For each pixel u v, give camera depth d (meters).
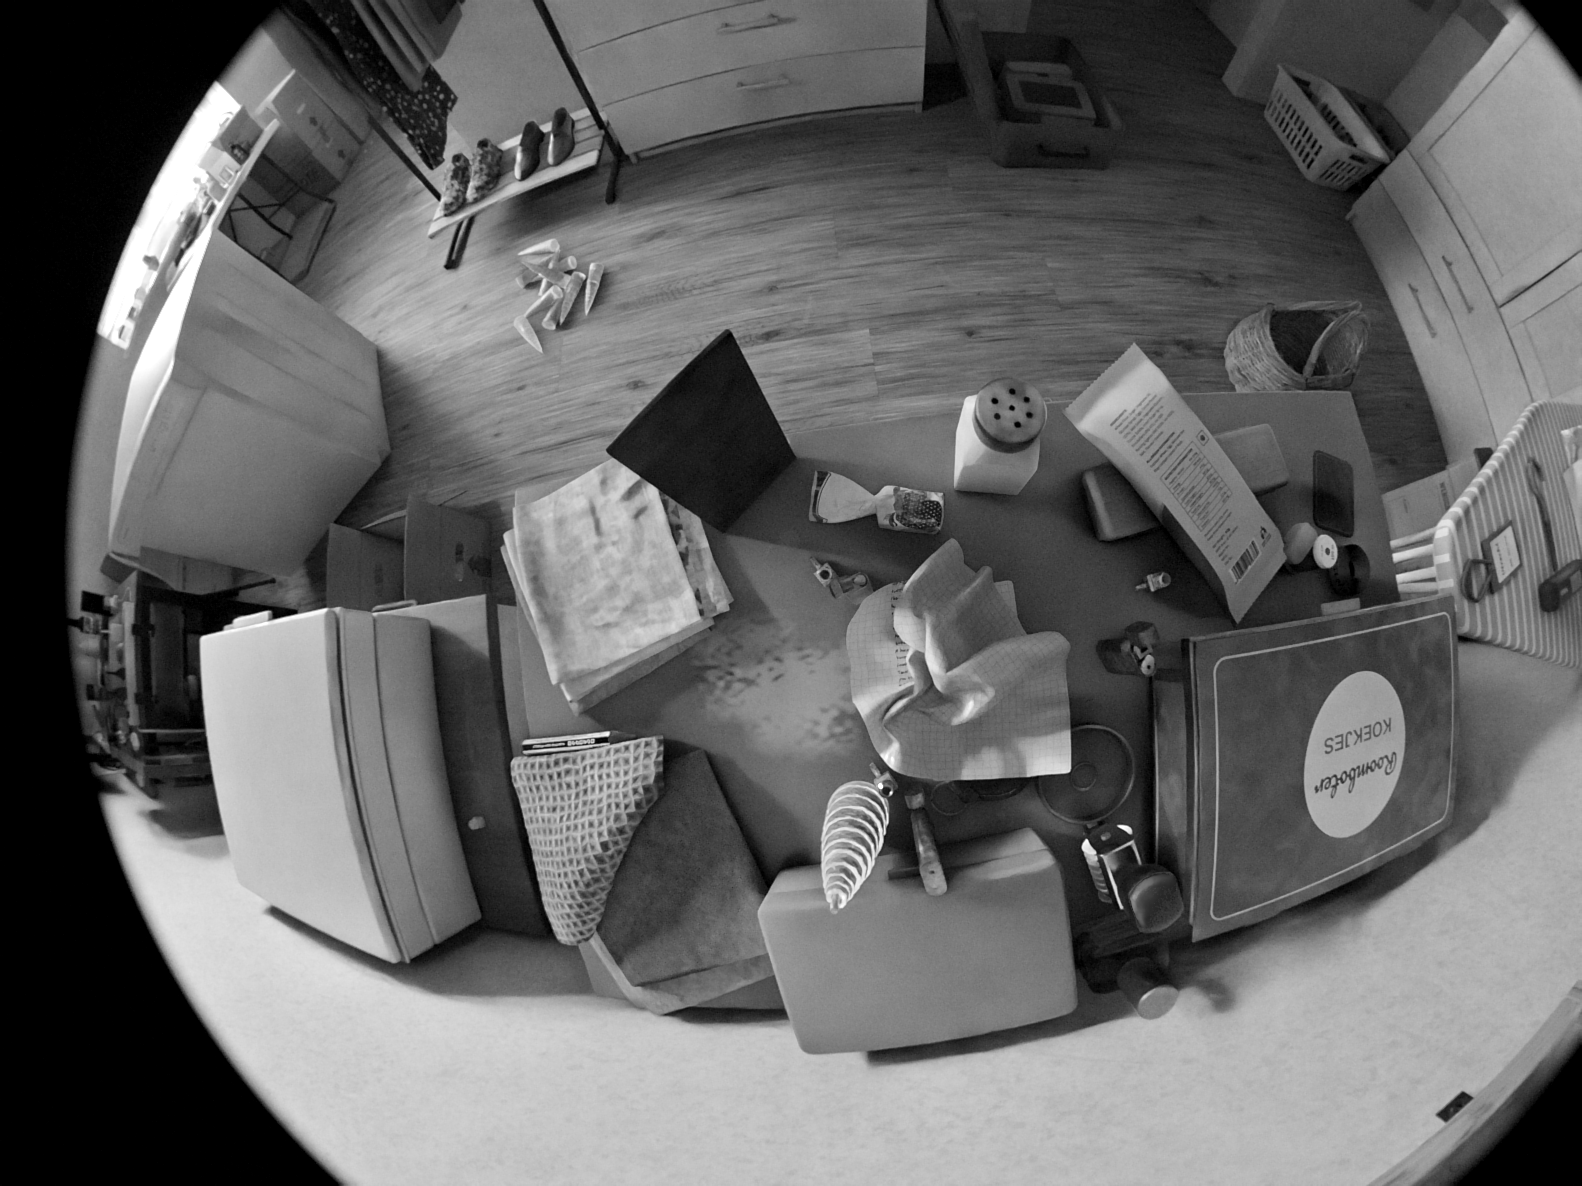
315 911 0.269
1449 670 0.293
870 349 1.263
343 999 0.209
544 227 1.341
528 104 1.246
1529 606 0.320
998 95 1.302
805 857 0.354
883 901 0.285
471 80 1.022
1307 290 1.321
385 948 0.271
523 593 0.364
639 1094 0.228
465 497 1.212
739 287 1.291
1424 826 0.275
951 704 0.355
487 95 1.120
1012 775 0.350
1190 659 0.300
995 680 0.323
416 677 0.429
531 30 0.949
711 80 1.121
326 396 0.968
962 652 0.341
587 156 1.200
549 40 1.021
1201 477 0.328
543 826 0.332
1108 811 0.349
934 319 1.276
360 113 0.610
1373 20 0.830
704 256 1.308
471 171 1.146
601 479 0.381
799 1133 0.207
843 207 1.330
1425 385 1.281
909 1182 0.164
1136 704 0.370
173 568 0.810
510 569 0.372
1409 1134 0.074
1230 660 0.296
